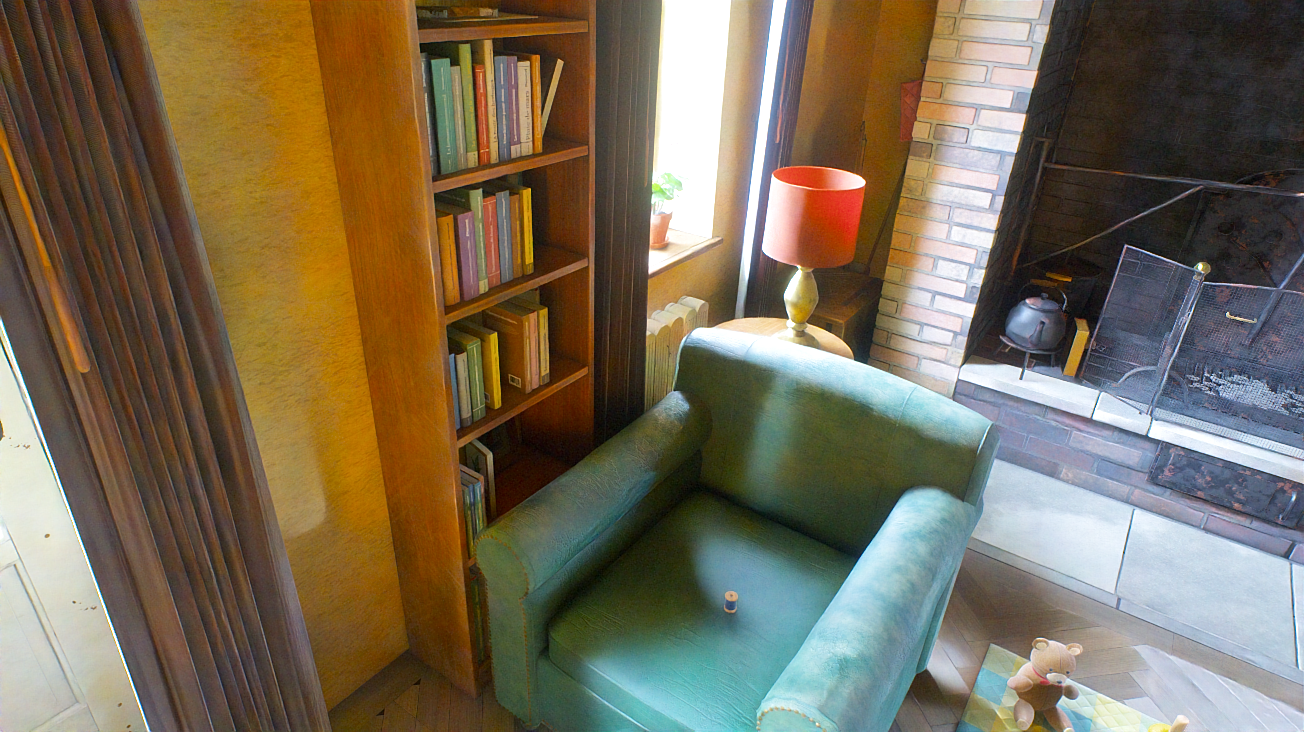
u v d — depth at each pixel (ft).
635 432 6.078
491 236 4.933
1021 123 8.053
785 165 8.549
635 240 6.626
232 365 4.020
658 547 5.857
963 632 7.073
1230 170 9.276
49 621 4.944
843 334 9.447
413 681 6.352
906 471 5.669
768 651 5.002
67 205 3.172
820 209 6.577
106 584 3.814
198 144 4.003
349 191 4.641
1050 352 8.952
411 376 4.996
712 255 9.068
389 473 5.646
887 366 9.980
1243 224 9.294
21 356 3.203
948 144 8.564
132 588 4.045
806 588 5.527
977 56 8.056
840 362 6.037
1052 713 6.168
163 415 3.692
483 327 5.289
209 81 3.955
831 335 7.876
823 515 6.163
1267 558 8.144
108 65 3.057
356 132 4.391
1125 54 9.443
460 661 6.107
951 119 8.439
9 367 4.343
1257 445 7.972
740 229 9.466
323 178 4.647
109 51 3.156
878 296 10.171
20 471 4.545
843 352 7.540
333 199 4.745
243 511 4.353
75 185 3.097
